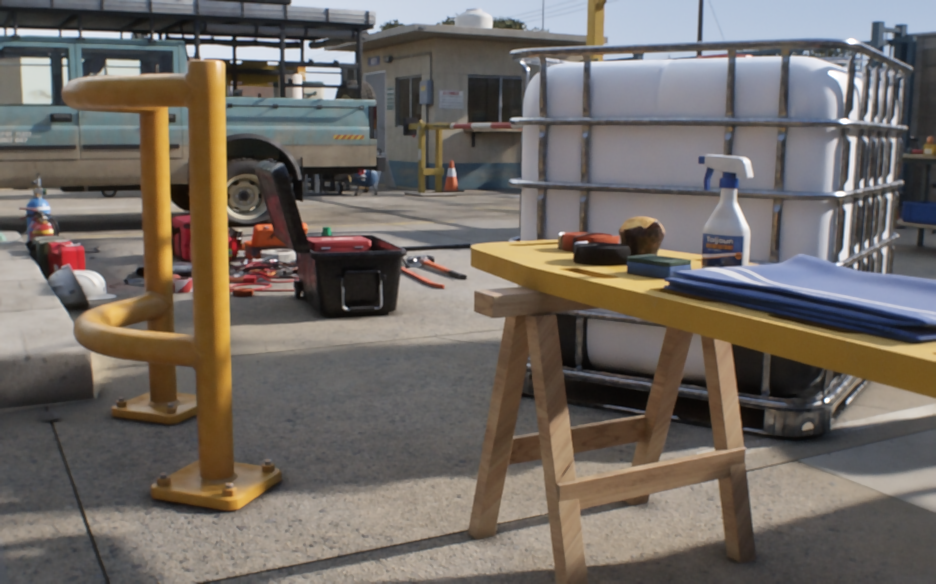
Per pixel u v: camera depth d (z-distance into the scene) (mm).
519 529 2003
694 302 1357
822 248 2547
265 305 4617
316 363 3454
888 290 1372
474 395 3045
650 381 2812
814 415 2578
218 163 2052
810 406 2576
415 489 2228
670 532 1988
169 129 8059
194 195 2056
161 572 1780
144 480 2260
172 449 2489
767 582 1756
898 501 2151
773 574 1789
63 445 2504
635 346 2829
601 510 2107
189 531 1971
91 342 2236
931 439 2603
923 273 5918
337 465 2386
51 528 1968
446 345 3769
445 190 14079
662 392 2012
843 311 1177
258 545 1909
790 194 2481
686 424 2747
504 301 1663
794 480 2292
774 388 2647
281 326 4114
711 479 1830
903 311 1136
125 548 1881
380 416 2809
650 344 2801
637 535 1973
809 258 1561
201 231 2064
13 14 7393
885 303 1263
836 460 2435
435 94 14103
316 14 8492
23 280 4313
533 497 2183
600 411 2876
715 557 1866
